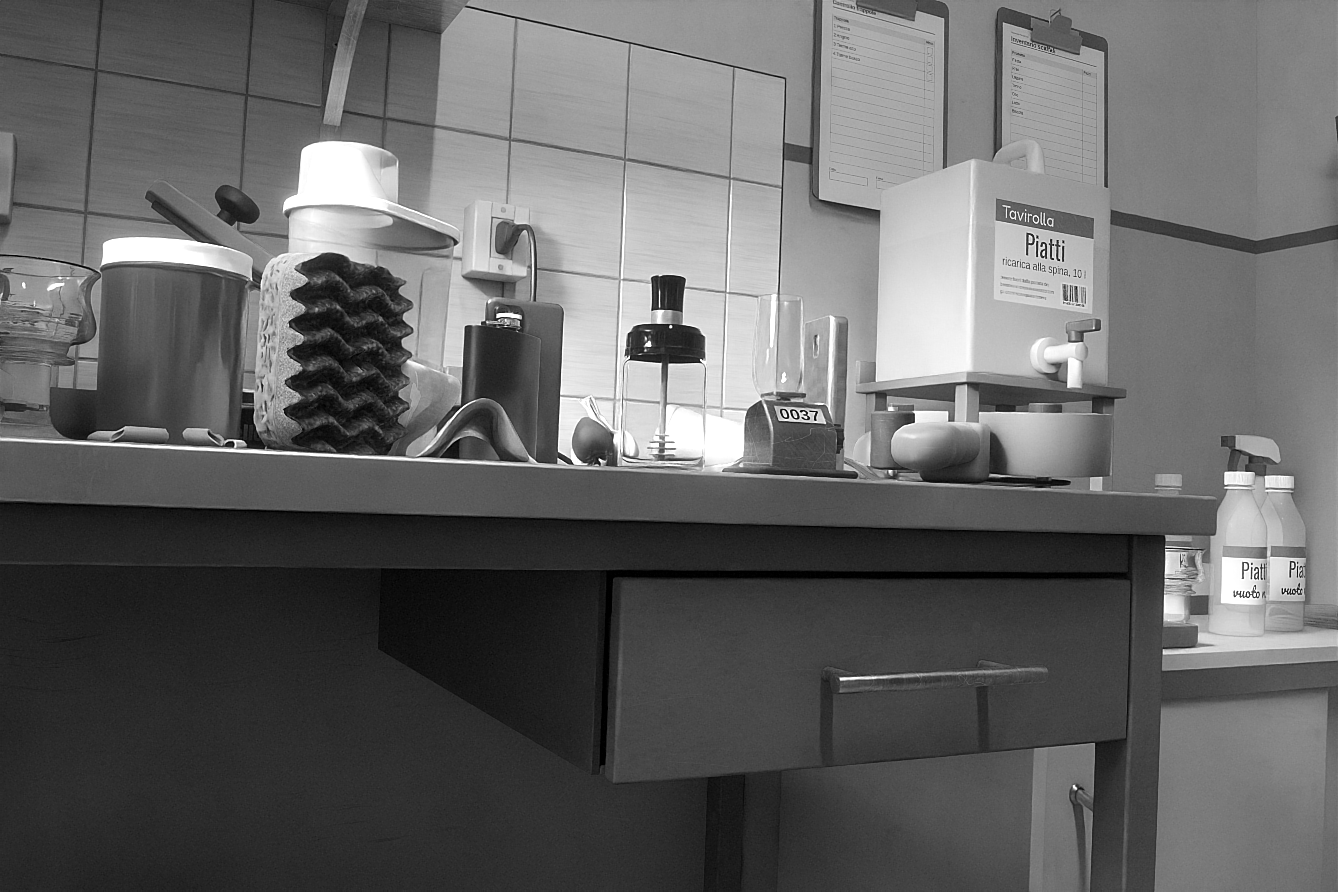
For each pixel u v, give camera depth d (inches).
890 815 51.77
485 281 53.91
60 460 20.74
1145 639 34.56
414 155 52.52
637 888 56.73
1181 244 74.88
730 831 55.74
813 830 57.02
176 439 30.10
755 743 28.46
